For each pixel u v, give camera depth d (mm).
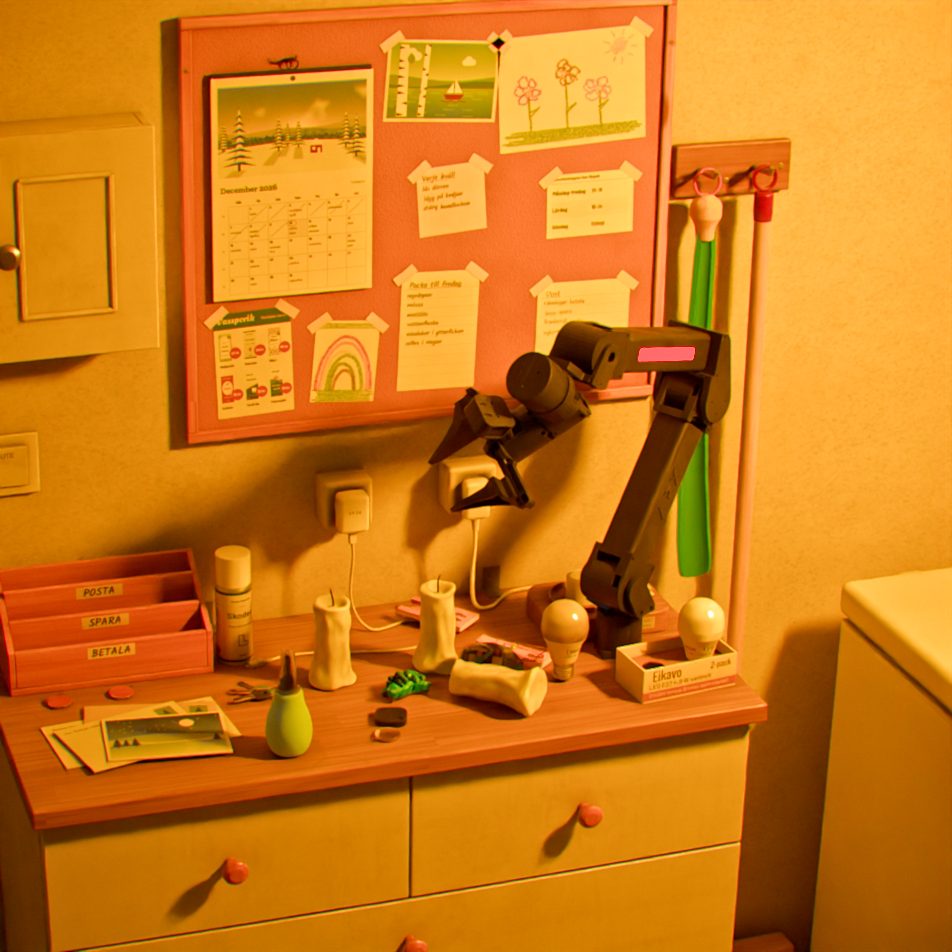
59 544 3129
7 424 3046
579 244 3205
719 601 3501
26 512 3098
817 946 3642
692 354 3103
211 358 3092
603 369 2942
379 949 3031
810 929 3790
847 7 3220
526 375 2894
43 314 2925
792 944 3696
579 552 3393
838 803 3526
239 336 3093
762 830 3683
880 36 3253
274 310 3096
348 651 3069
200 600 3118
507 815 3020
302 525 3236
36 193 2869
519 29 3066
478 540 3333
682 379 3152
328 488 3176
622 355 2976
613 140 3165
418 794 2965
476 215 3140
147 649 3073
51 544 3126
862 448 3487
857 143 3301
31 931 3017
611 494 3376
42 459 3079
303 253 3072
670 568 3453
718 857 3155
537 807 3030
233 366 3106
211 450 3152
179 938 2928
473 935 3071
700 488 3362
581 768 3030
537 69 3094
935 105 3320
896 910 3384
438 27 3029
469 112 3085
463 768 2972
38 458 3068
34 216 2878
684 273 3287
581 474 3348
